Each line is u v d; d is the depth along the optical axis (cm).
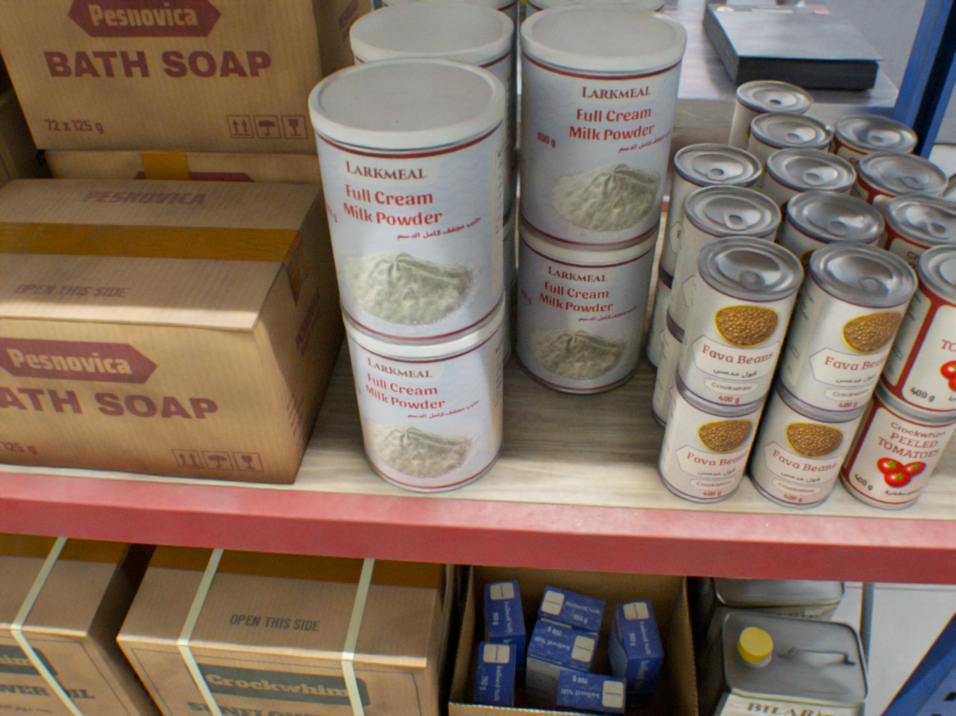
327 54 72.9
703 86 102.3
